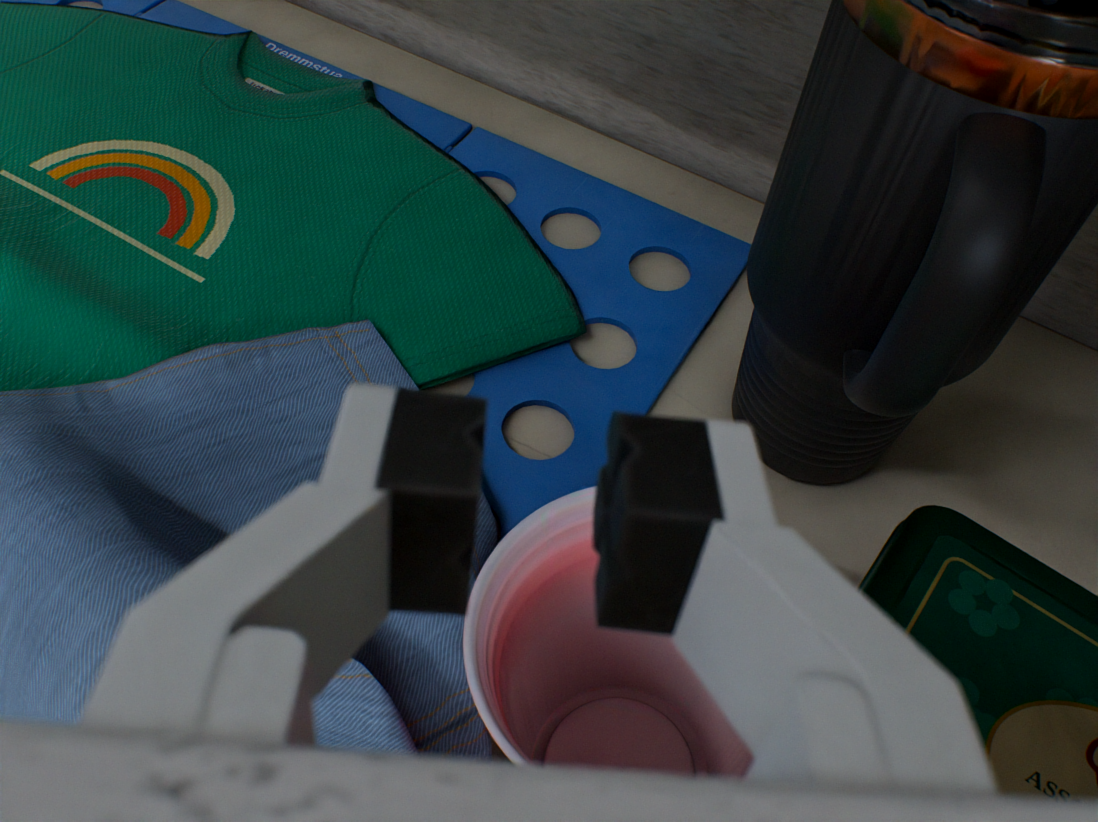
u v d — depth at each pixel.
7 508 0.318
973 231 0.227
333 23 0.607
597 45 0.528
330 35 0.598
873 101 0.252
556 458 0.404
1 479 0.328
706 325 0.462
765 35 0.467
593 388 0.428
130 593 0.280
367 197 0.492
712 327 0.462
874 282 0.288
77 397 0.391
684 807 0.052
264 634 0.066
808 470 0.392
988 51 0.222
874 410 0.284
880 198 0.267
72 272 0.442
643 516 0.083
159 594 0.068
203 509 0.374
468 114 0.555
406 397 0.091
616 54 0.525
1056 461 0.424
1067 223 0.265
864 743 0.065
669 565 0.087
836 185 0.278
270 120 0.527
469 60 0.589
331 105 0.538
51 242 0.457
